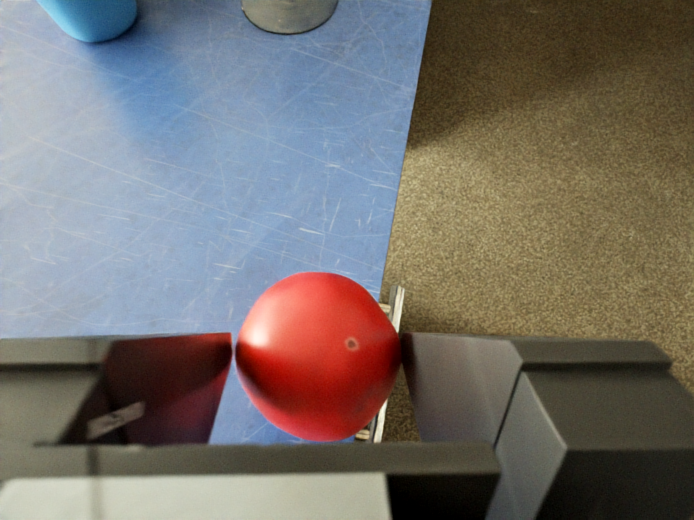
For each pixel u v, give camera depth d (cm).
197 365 11.1
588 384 6.4
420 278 117.0
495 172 129.4
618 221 122.6
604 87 141.1
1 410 5.6
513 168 129.9
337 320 13.7
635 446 5.5
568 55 146.6
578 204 124.9
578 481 5.7
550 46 148.3
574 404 6.1
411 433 102.3
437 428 11.0
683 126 134.7
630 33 150.0
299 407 13.1
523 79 142.9
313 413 13.1
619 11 154.1
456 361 9.6
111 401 6.5
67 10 24.3
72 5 24.0
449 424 10.0
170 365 9.0
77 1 23.8
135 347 7.3
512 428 6.9
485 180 128.4
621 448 5.4
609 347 6.9
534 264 118.1
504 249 119.9
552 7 155.4
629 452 5.5
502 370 7.2
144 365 7.7
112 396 6.5
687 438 5.6
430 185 128.1
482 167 130.2
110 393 6.4
